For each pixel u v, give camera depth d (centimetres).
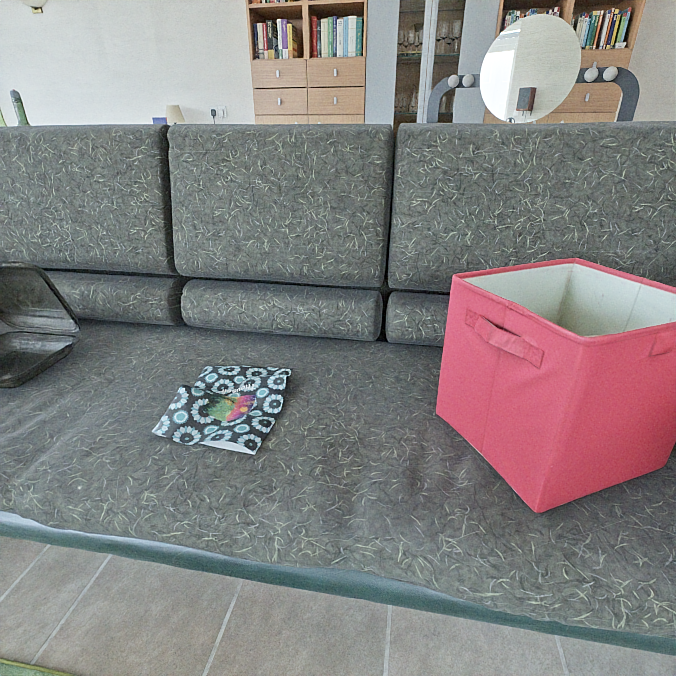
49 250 114.0
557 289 80.6
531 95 210.9
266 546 60.6
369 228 98.4
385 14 273.7
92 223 109.5
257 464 71.0
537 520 60.9
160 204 106.7
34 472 69.9
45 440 77.0
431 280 99.1
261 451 73.8
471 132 90.4
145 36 342.3
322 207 98.1
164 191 106.5
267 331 113.1
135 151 103.3
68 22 347.9
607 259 90.3
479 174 90.7
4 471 70.4
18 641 83.7
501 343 60.1
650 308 67.7
